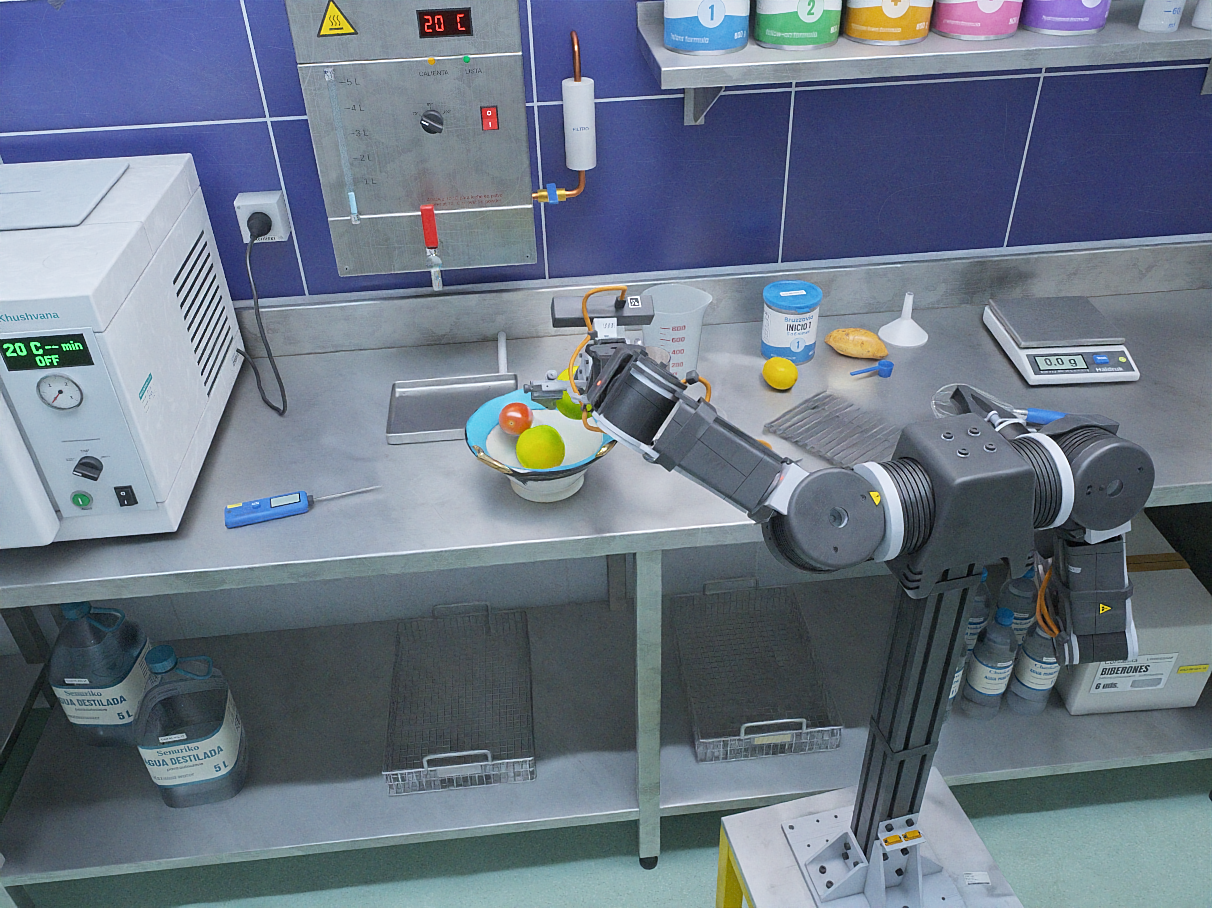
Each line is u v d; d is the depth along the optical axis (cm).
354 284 185.3
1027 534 102.4
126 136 166.0
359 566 141.3
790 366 170.5
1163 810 205.0
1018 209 190.3
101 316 123.3
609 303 120.8
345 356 187.1
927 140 180.6
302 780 193.0
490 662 216.5
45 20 154.8
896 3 144.3
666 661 215.5
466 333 189.1
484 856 200.6
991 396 160.9
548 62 166.0
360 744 199.6
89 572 139.1
